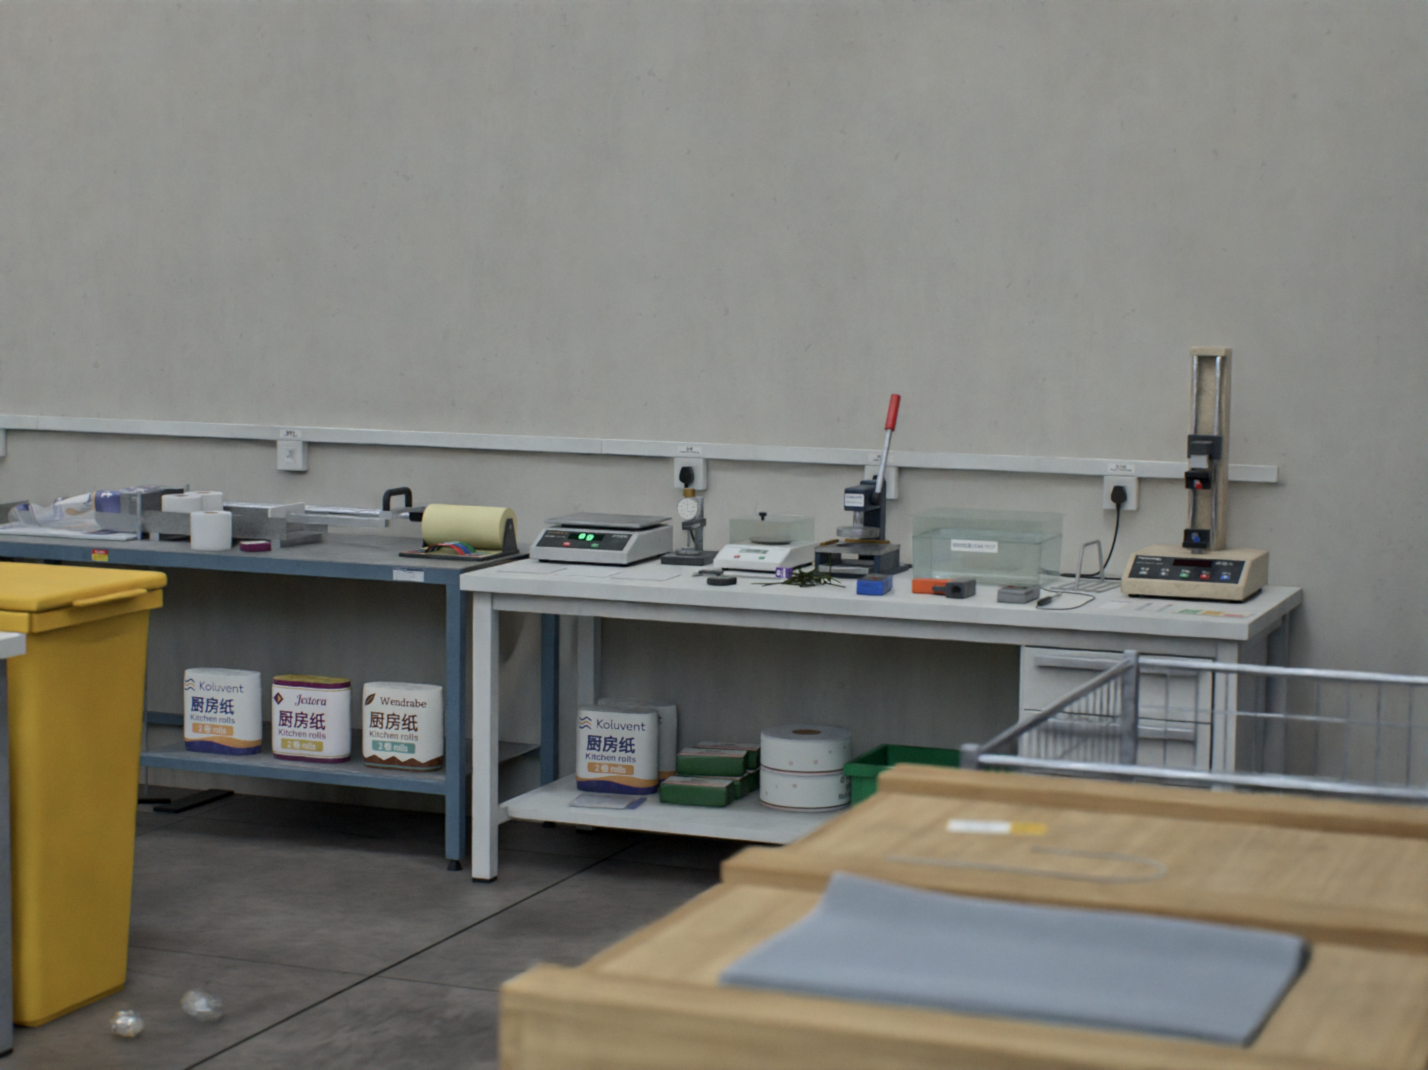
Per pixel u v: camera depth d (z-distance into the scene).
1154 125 6.854
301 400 7.833
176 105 7.894
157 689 8.106
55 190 8.074
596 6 7.382
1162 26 6.824
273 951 6.227
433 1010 5.761
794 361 7.268
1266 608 6.386
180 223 7.926
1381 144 6.654
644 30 7.337
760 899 2.885
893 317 7.155
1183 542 6.620
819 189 7.197
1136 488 6.927
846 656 7.292
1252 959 2.614
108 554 7.366
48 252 8.103
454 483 7.677
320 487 7.837
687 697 7.474
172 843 7.345
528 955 6.223
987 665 7.149
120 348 8.042
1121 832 3.249
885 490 7.064
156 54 7.903
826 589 6.637
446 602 7.001
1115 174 6.903
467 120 7.556
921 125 7.078
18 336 8.170
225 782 8.049
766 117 7.232
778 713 7.380
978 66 7.007
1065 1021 2.402
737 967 2.553
